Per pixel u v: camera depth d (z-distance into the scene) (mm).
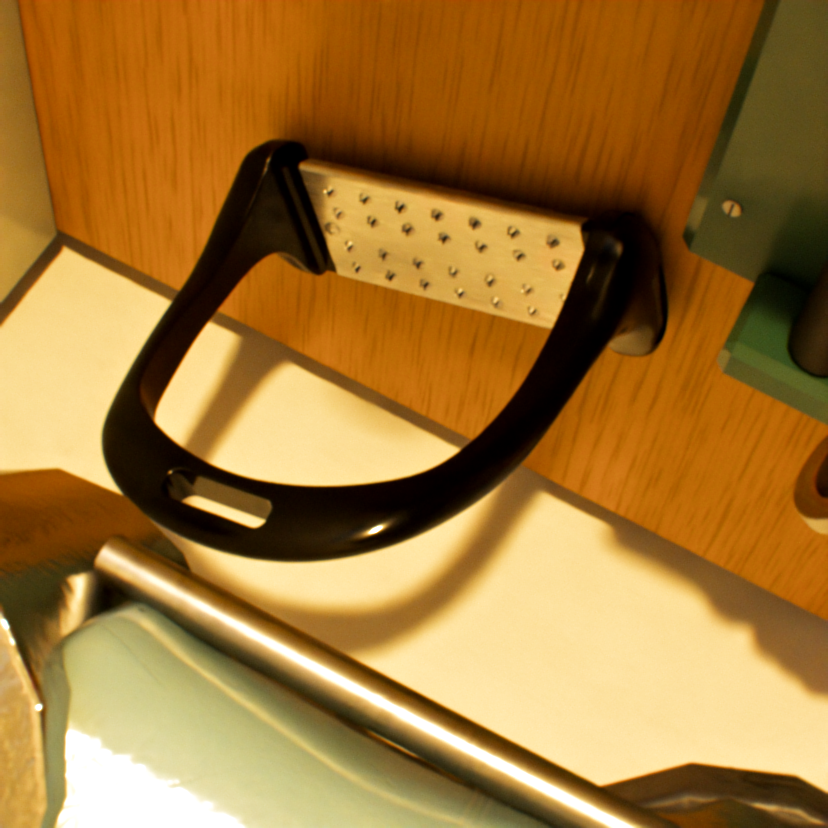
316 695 59
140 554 61
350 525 437
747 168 412
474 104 494
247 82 544
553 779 58
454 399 639
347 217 551
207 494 467
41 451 665
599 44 447
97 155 630
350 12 489
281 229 555
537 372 468
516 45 464
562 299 523
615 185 491
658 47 436
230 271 535
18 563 57
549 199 512
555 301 529
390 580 648
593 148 482
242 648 60
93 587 60
